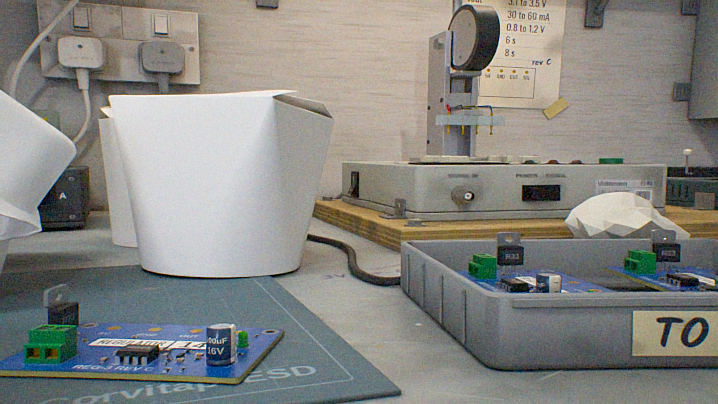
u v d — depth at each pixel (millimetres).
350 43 756
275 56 732
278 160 302
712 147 916
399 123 782
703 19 877
